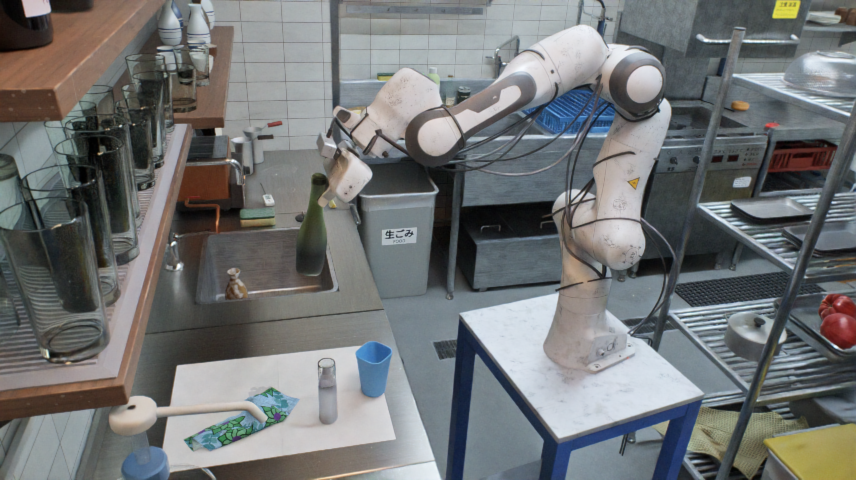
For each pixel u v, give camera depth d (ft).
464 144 3.672
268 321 4.908
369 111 3.875
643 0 10.271
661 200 10.573
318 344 4.665
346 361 4.502
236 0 7.479
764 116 11.419
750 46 9.587
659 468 4.958
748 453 6.829
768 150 10.705
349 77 10.362
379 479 3.578
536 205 11.722
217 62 5.708
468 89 10.562
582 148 9.649
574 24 10.927
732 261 11.738
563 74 3.778
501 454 7.452
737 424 5.834
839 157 4.589
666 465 4.876
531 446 7.589
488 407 8.160
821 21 11.411
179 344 4.584
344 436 3.857
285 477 3.558
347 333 4.804
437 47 10.503
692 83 11.913
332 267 5.691
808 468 5.256
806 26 11.170
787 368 6.143
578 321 4.616
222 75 5.280
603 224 4.153
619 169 4.118
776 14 9.443
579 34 3.775
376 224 9.609
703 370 9.067
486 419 7.962
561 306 4.683
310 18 7.783
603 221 4.156
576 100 10.640
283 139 8.401
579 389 4.540
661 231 10.888
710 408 7.383
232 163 5.222
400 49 10.362
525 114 10.745
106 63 1.942
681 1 9.358
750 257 12.313
